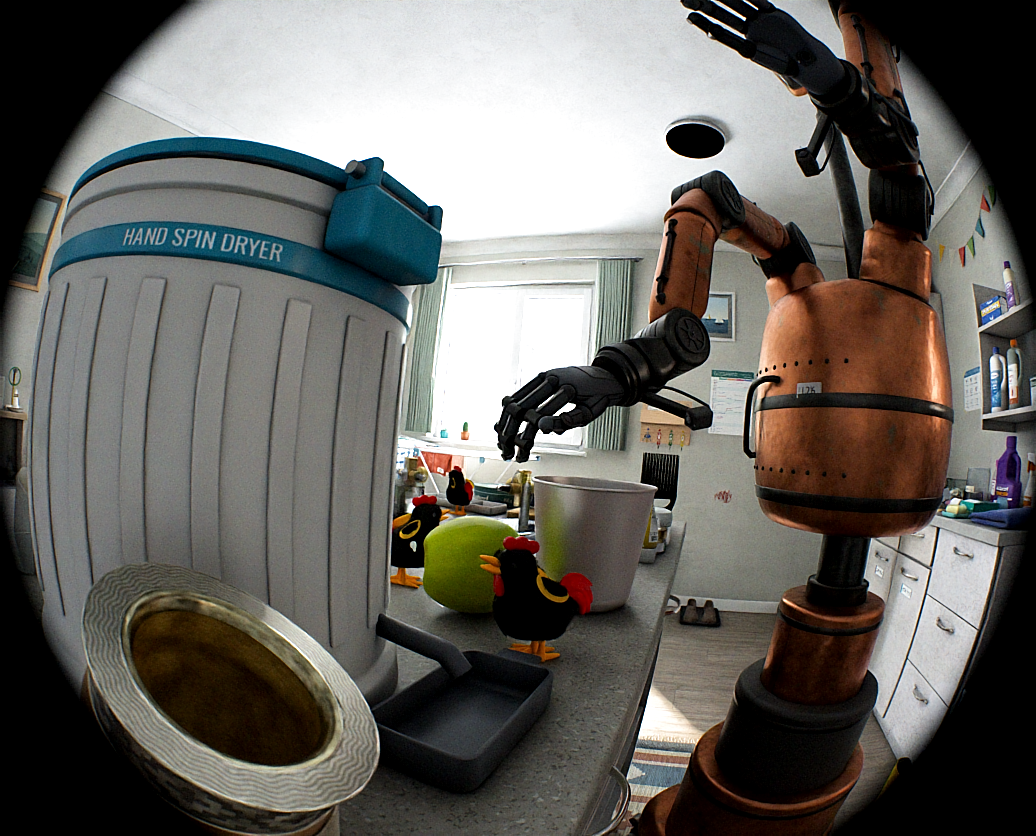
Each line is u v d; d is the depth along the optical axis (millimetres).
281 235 171
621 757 827
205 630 115
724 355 3132
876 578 1641
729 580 2988
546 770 195
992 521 796
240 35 1229
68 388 128
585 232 3432
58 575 124
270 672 122
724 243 3142
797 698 587
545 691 252
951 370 1853
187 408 149
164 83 1369
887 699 1120
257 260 163
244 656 122
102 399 132
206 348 152
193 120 1729
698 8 238
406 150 2412
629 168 2437
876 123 257
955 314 1757
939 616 954
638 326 3367
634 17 1258
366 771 88
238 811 57
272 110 1872
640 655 352
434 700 251
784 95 1476
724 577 3004
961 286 1640
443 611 428
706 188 617
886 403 505
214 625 116
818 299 598
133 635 78
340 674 125
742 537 2987
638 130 2047
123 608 79
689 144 1978
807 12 933
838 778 499
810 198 2270
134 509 135
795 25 224
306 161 170
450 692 267
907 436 495
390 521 265
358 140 2278
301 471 186
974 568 809
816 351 589
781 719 562
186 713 114
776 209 2526
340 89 1785
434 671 254
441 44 1512
